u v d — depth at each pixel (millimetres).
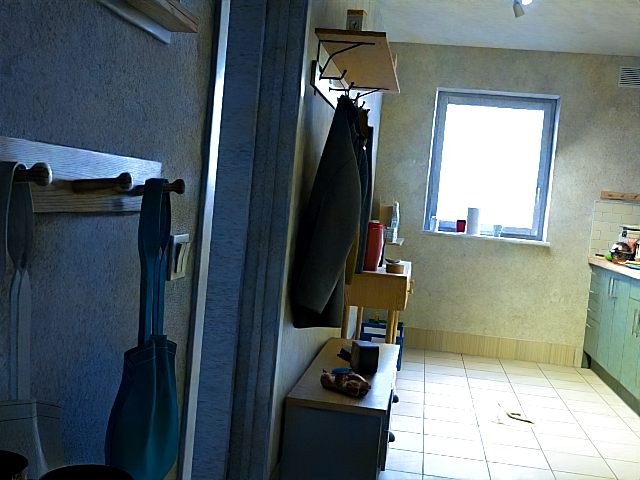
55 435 877
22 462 552
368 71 3414
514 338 6238
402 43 6268
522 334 6227
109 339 1163
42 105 898
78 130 995
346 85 3808
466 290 6278
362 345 3270
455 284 6290
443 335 6308
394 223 5728
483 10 5060
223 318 2509
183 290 1505
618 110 6043
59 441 885
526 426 4273
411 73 6268
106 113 1074
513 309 6229
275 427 2724
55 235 961
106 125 1078
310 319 2827
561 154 6121
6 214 725
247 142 2472
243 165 2477
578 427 4361
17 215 774
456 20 5391
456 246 6275
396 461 3496
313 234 2718
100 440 1167
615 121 6050
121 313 1201
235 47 2464
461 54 6203
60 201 928
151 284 1152
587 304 6142
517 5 4674
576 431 4273
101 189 956
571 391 5270
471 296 6275
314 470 2800
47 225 938
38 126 894
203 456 2540
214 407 2527
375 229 4251
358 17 2855
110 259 1138
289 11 2478
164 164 1327
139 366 1121
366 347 3265
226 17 1569
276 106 2486
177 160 1393
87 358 1091
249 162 2473
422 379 5219
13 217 775
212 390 2525
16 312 788
